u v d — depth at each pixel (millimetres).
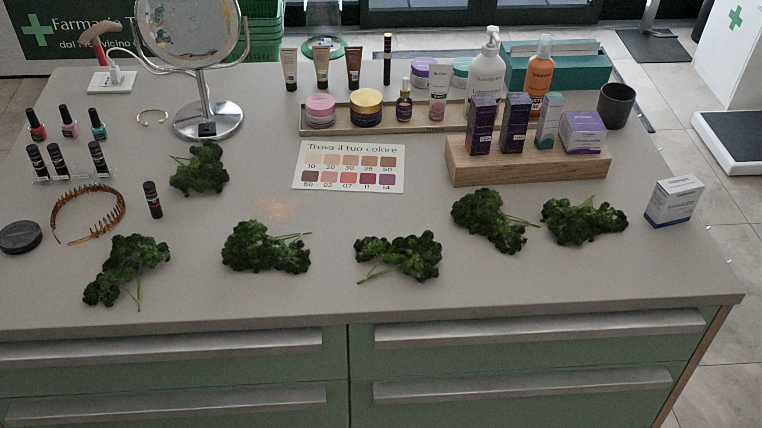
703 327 1099
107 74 1513
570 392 1208
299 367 1149
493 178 1256
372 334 1100
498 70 1330
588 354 1189
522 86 1496
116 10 2950
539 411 1314
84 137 1356
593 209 1197
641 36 3539
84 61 3111
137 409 1150
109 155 1315
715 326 1159
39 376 1110
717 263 1131
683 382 1280
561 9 3547
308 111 1365
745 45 2889
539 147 1265
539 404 1296
